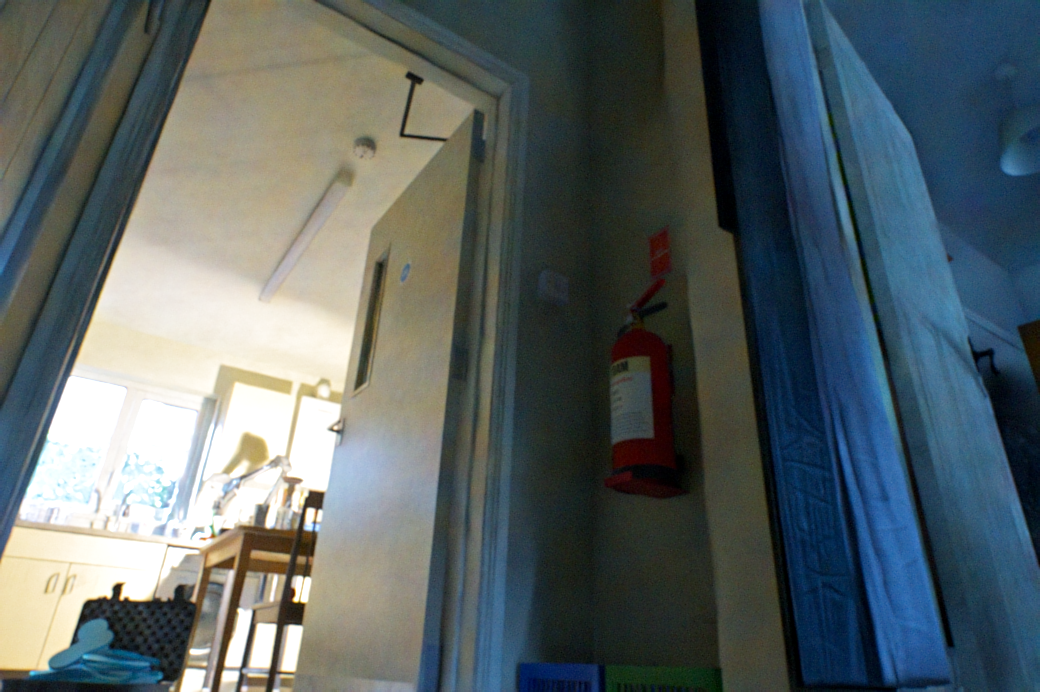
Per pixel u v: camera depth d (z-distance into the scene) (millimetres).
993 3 2817
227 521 4948
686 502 1514
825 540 1002
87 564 4150
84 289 1253
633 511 1649
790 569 924
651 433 1482
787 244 1255
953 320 1875
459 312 1955
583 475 1801
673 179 1896
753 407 1134
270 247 3965
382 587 1808
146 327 4997
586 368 1952
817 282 1220
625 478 1440
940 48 3025
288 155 3237
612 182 2162
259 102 2936
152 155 1510
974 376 1877
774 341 1116
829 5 2853
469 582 1548
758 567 1038
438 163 2456
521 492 1668
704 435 1208
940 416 1437
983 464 1616
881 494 1031
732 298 1247
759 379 1075
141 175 1479
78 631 2689
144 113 1441
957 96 3266
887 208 1695
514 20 2363
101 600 2733
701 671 1080
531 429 1756
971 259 4273
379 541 1913
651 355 1571
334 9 1988
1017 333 4272
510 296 1863
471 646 1465
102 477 4701
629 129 2167
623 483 1457
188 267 4204
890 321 1423
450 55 2125
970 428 1608
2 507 1073
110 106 1186
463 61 2144
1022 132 2823
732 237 1292
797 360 1132
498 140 2176
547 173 2167
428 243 2296
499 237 1954
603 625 1623
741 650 1022
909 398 1342
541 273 1966
